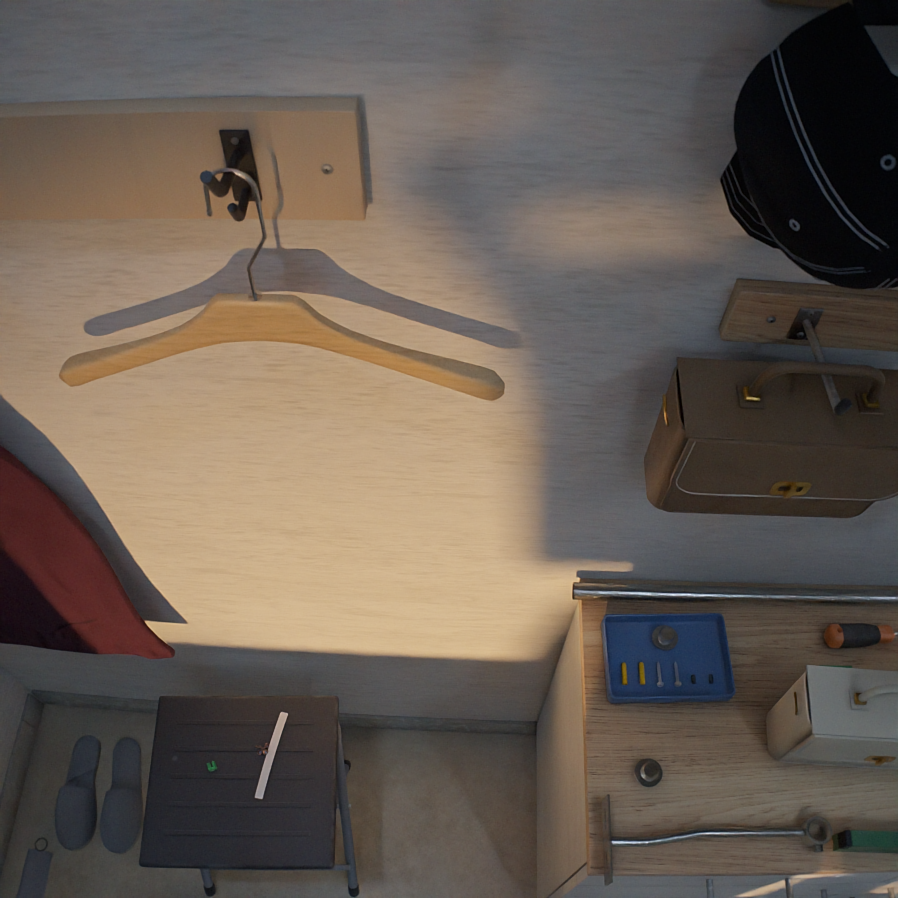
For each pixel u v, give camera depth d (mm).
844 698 942
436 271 725
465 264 717
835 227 444
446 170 635
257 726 1404
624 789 1036
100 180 623
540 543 1126
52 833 1710
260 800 1335
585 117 590
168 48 551
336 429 925
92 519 1122
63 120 577
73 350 825
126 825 1687
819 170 430
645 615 1144
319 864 1282
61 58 555
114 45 548
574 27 532
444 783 1800
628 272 716
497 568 1192
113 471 1016
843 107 409
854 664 1130
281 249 708
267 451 966
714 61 546
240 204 619
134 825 1697
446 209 667
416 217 675
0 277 740
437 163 630
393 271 726
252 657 1540
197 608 1359
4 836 1673
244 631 1433
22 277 740
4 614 1248
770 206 480
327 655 1510
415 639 1427
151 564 1230
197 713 1413
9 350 827
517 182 642
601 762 1055
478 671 1548
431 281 735
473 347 805
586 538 1110
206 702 1425
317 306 765
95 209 648
